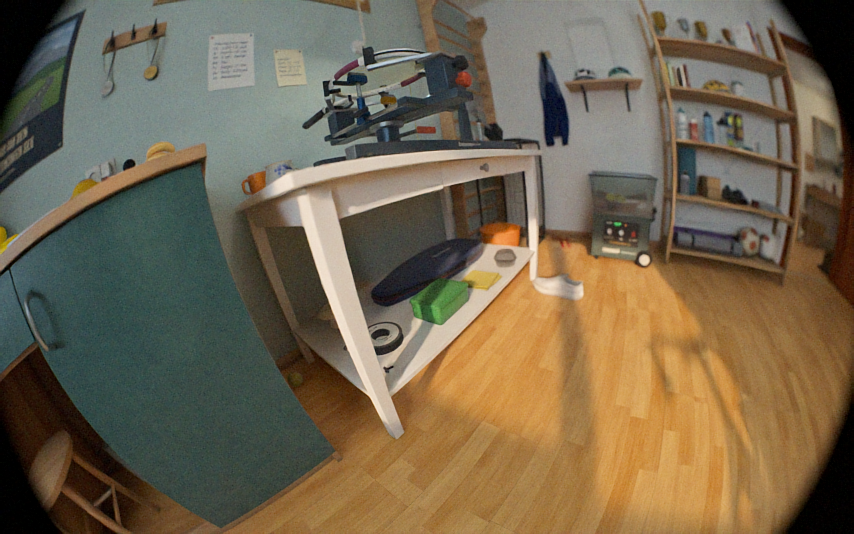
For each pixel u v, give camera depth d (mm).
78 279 133
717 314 696
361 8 944
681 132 914
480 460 564
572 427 578
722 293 795
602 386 673
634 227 1274
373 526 409
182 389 285
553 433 582
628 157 1444
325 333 935
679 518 174
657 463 351
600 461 445
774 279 596
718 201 848
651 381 602
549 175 1971
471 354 989
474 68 1867
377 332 861
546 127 1744
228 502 314
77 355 119
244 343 385
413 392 851
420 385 879
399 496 491
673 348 677
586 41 1189
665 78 778
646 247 1258
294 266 1049
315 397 867
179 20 336
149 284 244
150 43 293
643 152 1340
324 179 372
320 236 420
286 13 682
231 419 357
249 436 385
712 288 870
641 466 371
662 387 558
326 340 889
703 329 673
